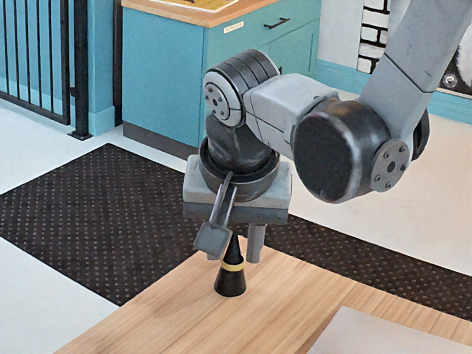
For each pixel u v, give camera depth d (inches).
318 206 94.66
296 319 20.86
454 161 106.02
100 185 99.54
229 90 17.23
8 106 124.98
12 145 110.68
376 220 90.70
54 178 100.99
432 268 79.28
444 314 20.57
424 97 13.61
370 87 14.68
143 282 78.30
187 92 104.49
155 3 107.29
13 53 124.29
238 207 19.92
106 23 111.99
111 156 108.16
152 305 21.62
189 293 22.25
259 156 18.59
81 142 112.63
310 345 19.63
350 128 13.86
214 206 18.40
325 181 14.36
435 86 13.61
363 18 130.19
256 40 111.34
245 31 108.12
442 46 12.92
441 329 19.87
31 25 119.56
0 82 128.23
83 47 110.63
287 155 16.18
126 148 111.09
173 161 107.28
